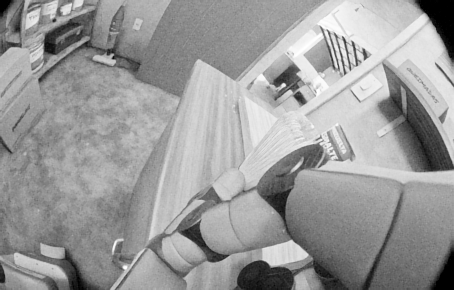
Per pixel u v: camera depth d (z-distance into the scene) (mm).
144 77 1260
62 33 603
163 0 834
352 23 1515
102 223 687
